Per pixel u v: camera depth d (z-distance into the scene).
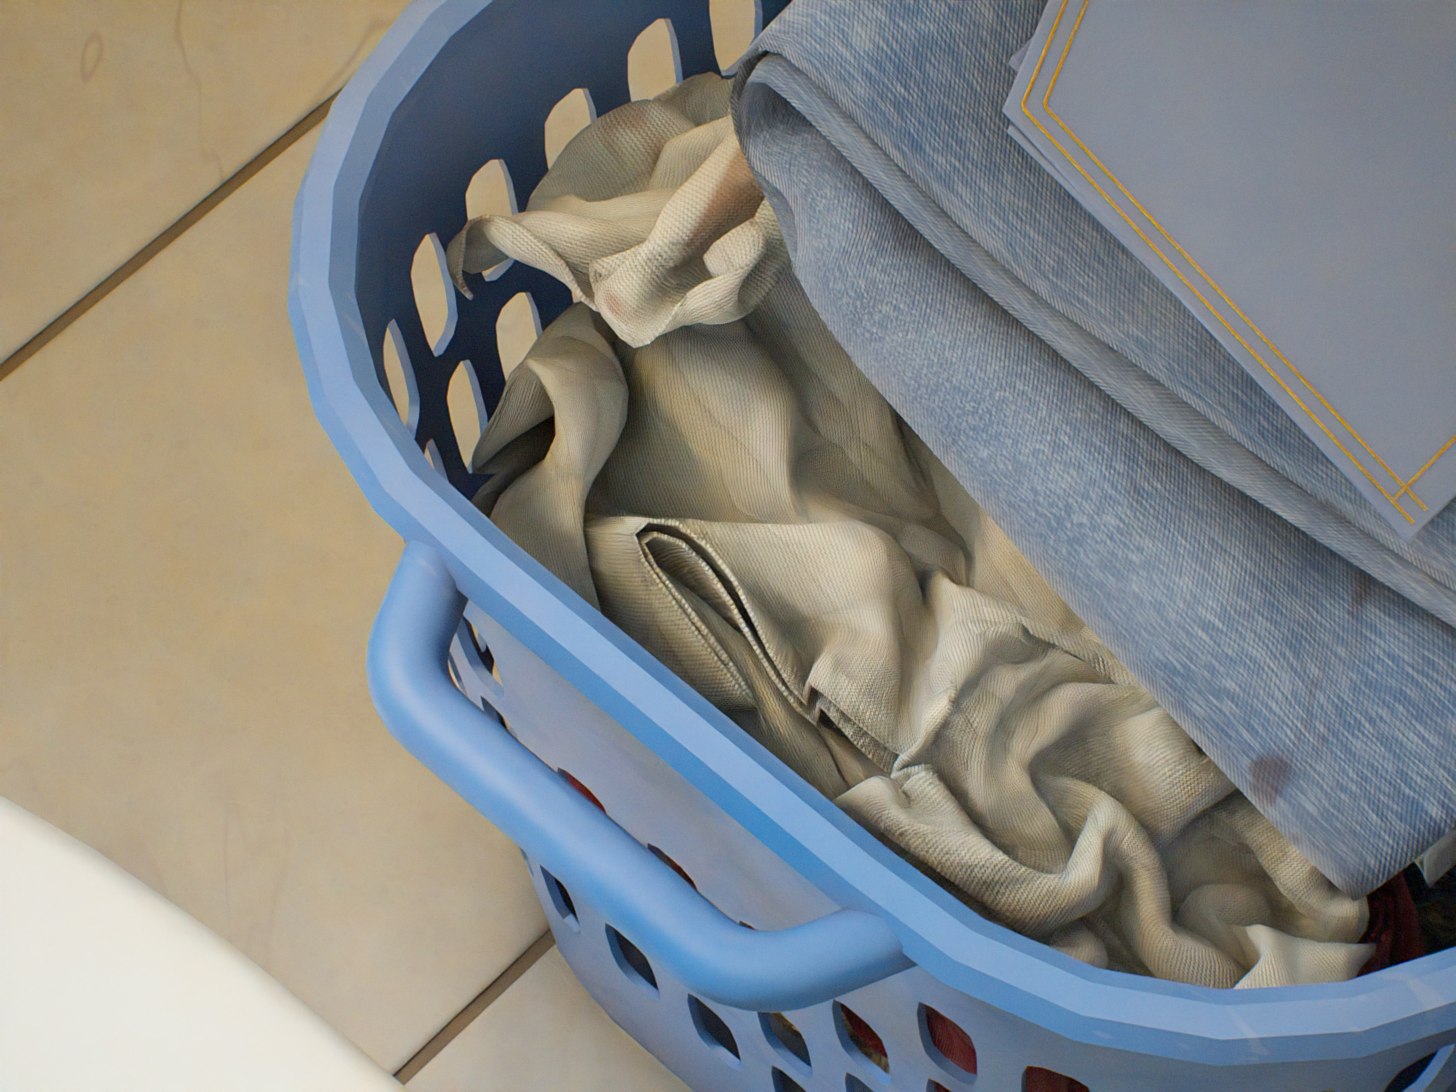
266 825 1.177
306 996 1.150
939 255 0.878
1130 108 0.849
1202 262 0.841
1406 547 0.855
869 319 0.873
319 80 1.308
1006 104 0.845
